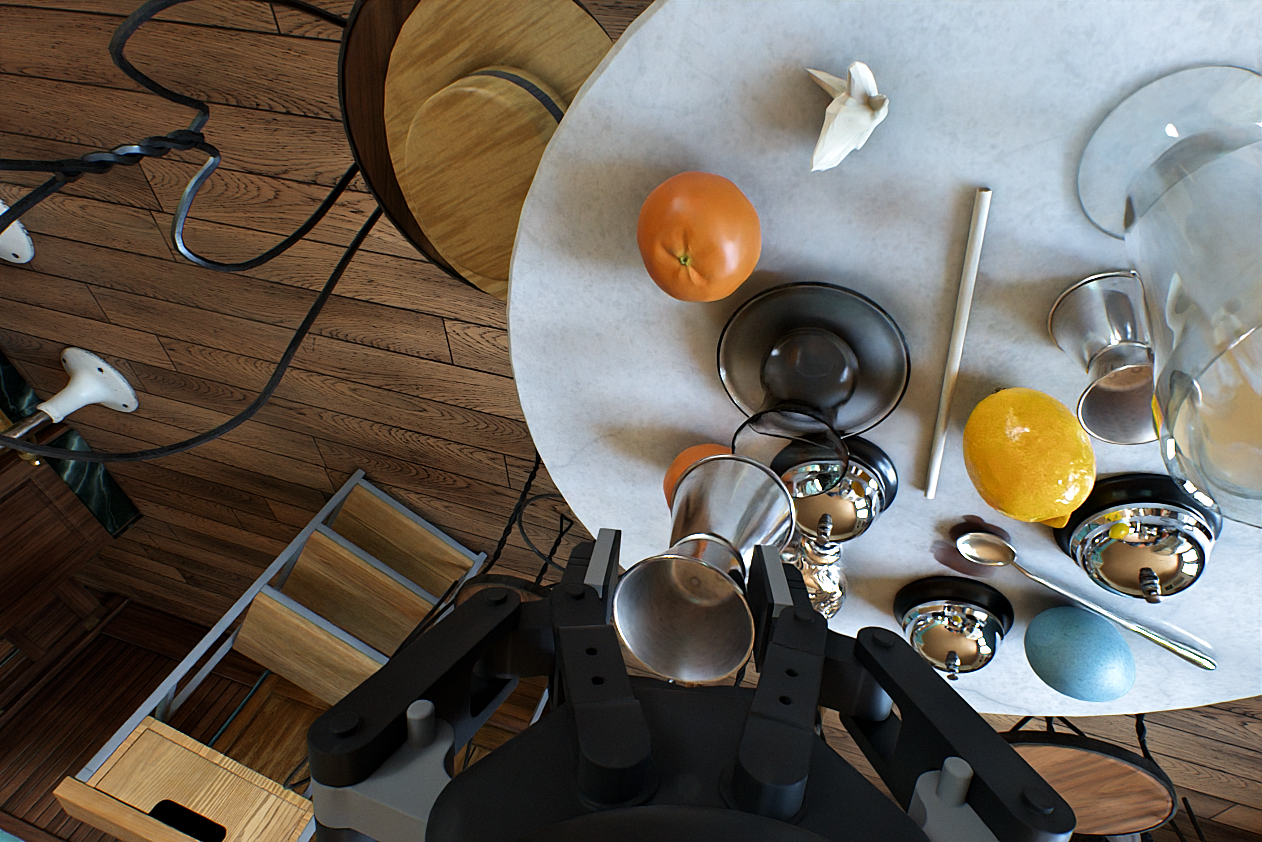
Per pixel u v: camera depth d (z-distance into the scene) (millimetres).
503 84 571
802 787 105
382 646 2207
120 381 2057
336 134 1245
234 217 1466
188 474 2367
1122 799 1114
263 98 1241
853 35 277
